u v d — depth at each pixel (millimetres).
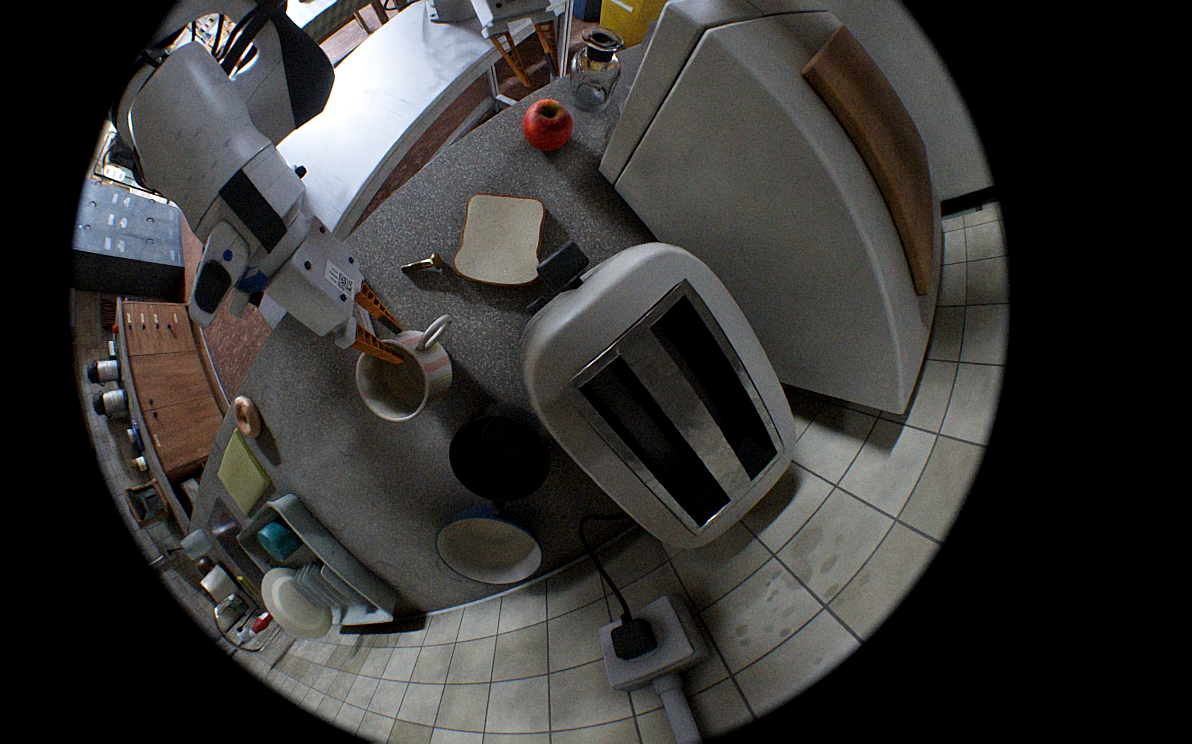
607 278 177
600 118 369
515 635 230
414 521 347
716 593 157
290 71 122
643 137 230
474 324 359
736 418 214
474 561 313
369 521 346
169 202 1309
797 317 191
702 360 211
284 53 110
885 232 91
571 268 197
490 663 180
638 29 1144
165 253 1024
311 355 356
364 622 265
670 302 168
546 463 279
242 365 1252
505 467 333
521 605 294
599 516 345
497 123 369
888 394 104
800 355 210
